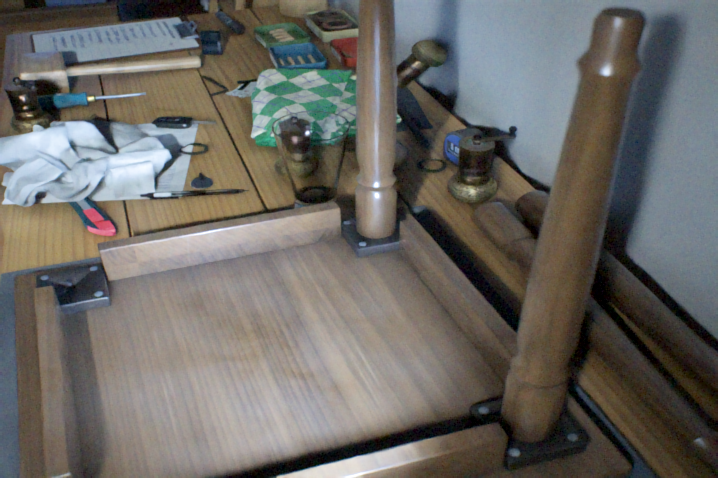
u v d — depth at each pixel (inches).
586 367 29.92
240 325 31.19
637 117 34.11
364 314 31.51
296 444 25.90
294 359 29.40
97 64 56.12
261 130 45.56
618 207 37.14
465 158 38.49
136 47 61.97
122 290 33.42
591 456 25.08
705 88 29.71
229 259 35.12
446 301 31.10
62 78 53.60
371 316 31.39
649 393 27.43
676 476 25.50
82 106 52.75
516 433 24.84
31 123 47.84
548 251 19.82
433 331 30.49
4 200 42.26
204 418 27.02
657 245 34.94
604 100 16.68
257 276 33.95
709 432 25.64
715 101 29.37
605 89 16.52
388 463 22.80
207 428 26.63
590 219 18.77
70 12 107.51
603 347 29.45
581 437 25.06
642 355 28.78
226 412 27.23
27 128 47.88
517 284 34.47
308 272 34.08
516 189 41.45
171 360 29.58
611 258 33.63
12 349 31.62
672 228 33.63
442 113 49.85
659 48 31.66
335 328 30.84
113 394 28.16
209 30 65.32
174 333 30.91
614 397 28.55
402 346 29.82
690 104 30.71
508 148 46.66
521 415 24.15
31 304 32.81
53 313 29.29
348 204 40.75
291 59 57.81
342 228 36.05
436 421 26.55
